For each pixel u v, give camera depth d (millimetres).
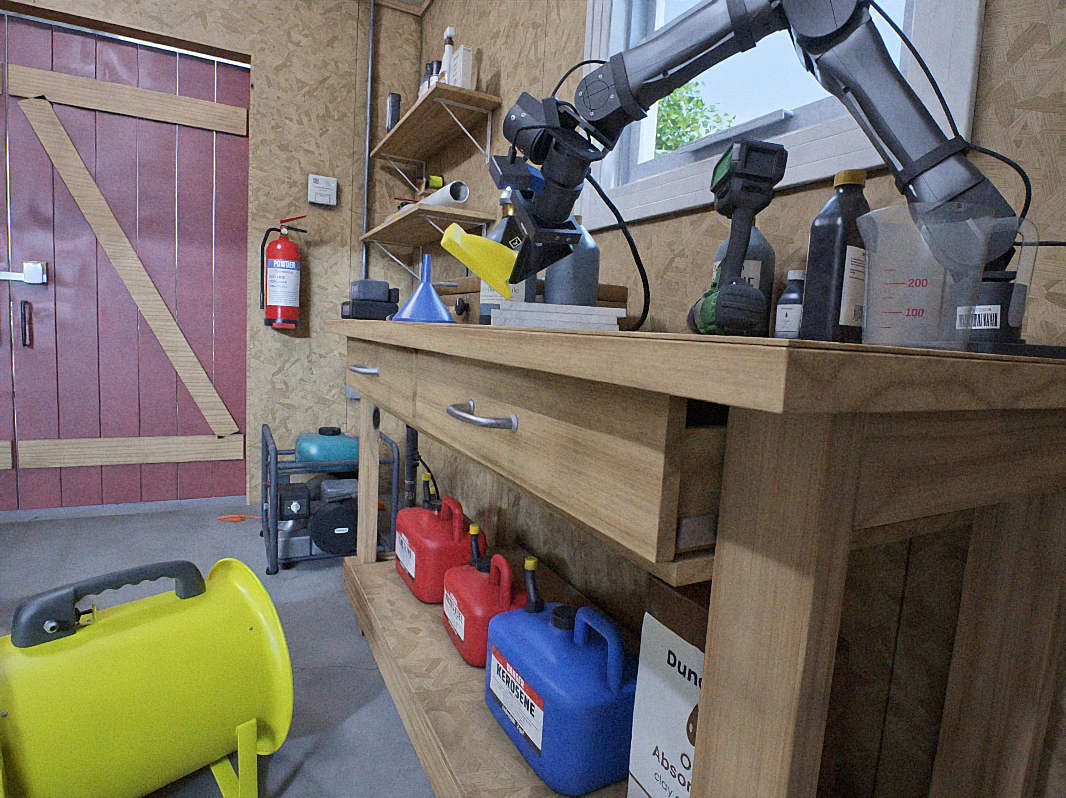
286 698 1027
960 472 457
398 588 1499
